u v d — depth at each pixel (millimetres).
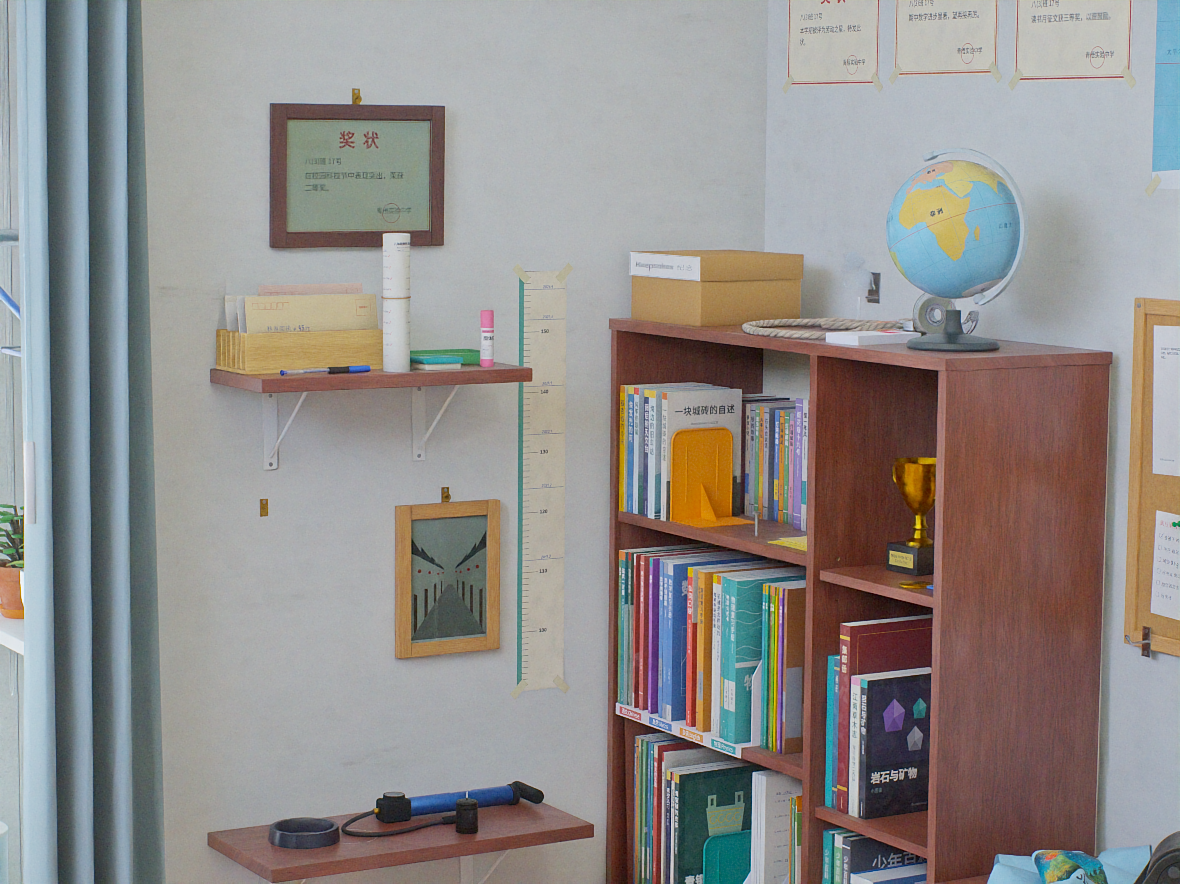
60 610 4026
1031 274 4073
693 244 4604
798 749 4212
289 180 4199
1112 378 3929
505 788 4427
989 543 3817
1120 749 3955
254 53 4160
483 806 4407
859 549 4086
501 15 4372
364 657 4364
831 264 4512
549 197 4452
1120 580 3936
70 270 3924
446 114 4339
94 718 4097
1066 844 3949
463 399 4408
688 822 4479
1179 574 3811
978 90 4159
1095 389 3888
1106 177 3919
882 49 4362
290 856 4114
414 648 4387
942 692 3801
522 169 4420
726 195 4628
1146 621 3875
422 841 4208
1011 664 3860
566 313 4491
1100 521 3919
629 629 4528
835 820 4046
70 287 3927
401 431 4356
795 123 4581
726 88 4606
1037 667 3886
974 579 3810
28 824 4002
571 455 4524
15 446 4527
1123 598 3933
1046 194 4034
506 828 4292
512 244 4425
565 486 4524
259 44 4163
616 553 4544
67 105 3901
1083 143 3958
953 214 3808
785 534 4277
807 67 4541
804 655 4199
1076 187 3976
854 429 4058
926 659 4092
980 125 4159
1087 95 3945
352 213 4261
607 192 4507
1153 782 3897
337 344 4148
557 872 4594
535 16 4404
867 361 3897
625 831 4610
